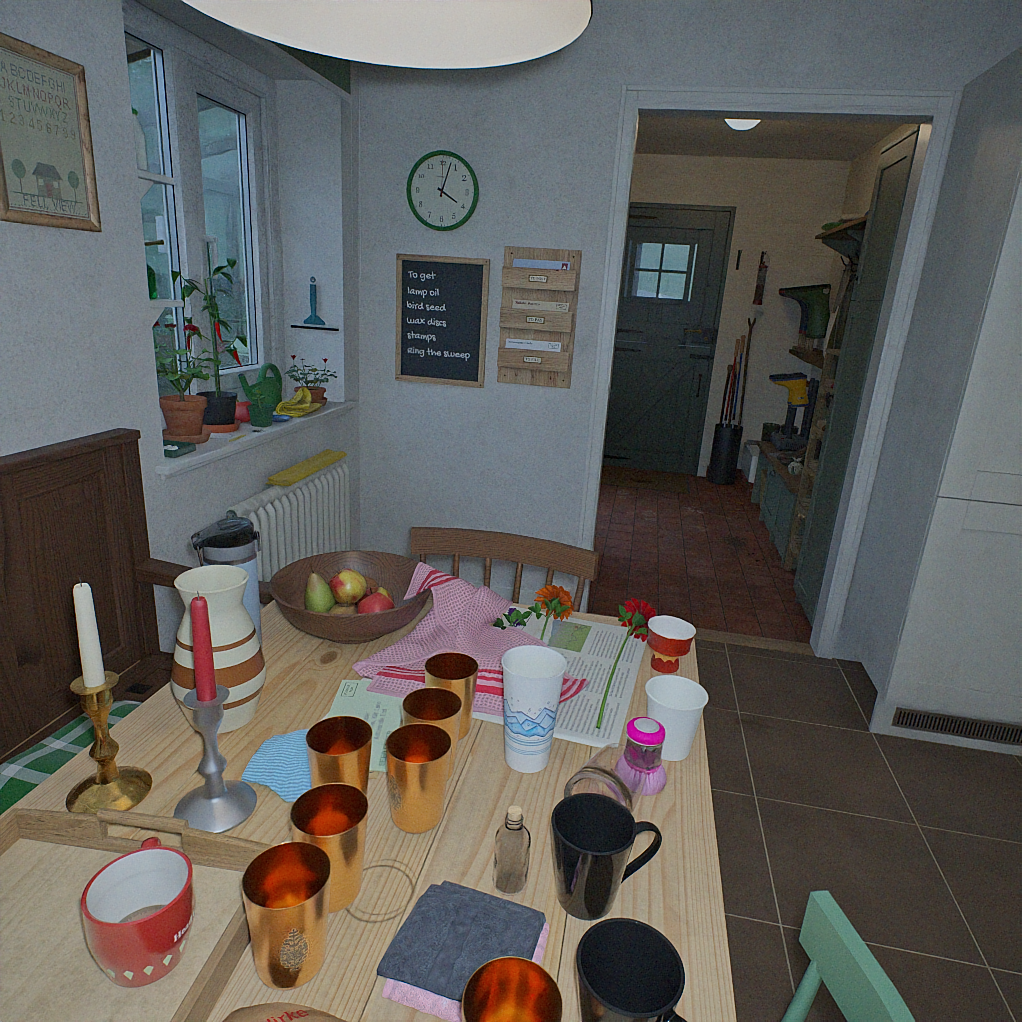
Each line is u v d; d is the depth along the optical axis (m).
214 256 2.250
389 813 0.873
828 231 4.199
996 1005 1.481
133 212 1.590
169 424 1.976
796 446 4.643
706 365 5.526
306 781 0.874
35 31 1.299
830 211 5.054
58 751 1.276
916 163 2.410
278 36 0.735
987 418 2.013
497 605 1.399
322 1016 0.599
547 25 0.694
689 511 4.803
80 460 1.465
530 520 2.987
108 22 1.460
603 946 0.623
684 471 5.803
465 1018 0.520
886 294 2.561
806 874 1.790
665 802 0.924
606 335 2.694
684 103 2.416
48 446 1.416
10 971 0.640
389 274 2.794
